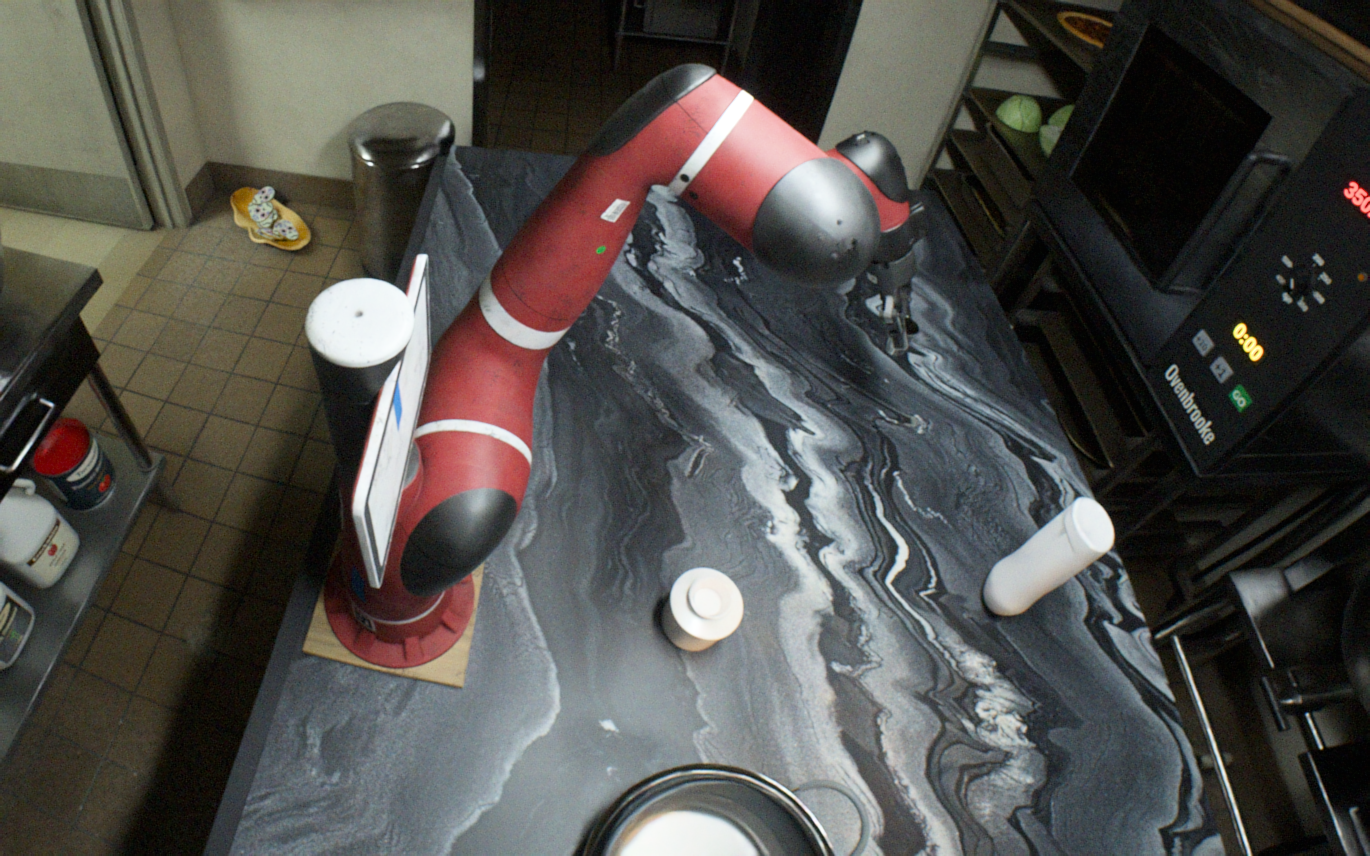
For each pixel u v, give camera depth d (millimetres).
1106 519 573
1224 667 874
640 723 680
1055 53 1551
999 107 1596
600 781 628
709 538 880
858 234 450
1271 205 653
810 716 653
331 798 626
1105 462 1062
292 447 1823
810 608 771
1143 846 409
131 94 2264
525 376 712
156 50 2309
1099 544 552
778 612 774
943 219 1416
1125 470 895
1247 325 674
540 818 599
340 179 2620
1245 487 989
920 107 1876
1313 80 588
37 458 1365
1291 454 634
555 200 614
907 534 834
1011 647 661
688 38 3343
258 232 2518
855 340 1156
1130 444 903
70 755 1121
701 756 637
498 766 653
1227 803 573
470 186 1608
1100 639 631
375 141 2044
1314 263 572
